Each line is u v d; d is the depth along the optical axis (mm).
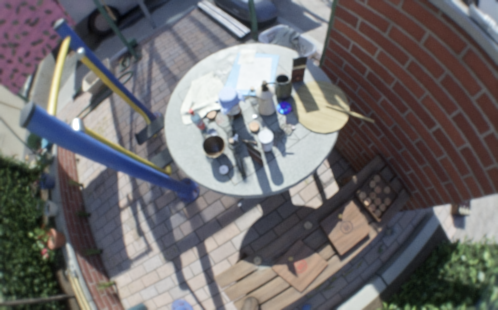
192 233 1315
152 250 1283
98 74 891
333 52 830
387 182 878
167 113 825
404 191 875
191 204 1392
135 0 2390
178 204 1399
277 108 770
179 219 1358
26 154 1382
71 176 1466
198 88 848
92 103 1928
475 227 1018
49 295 722
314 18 2038
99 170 1573
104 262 1250
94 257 1198
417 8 349
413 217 1182
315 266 796
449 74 385
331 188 1342
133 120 1726
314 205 1314
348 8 576
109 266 1237
